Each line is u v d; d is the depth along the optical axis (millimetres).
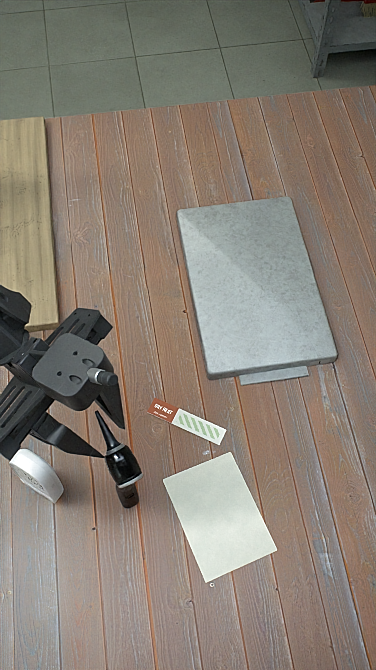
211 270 923
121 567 753
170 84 2263
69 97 2230
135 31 2391
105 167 1035
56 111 2199
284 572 751
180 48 2350
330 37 2147
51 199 1004
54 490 749
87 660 708
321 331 879
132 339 892
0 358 567
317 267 949
